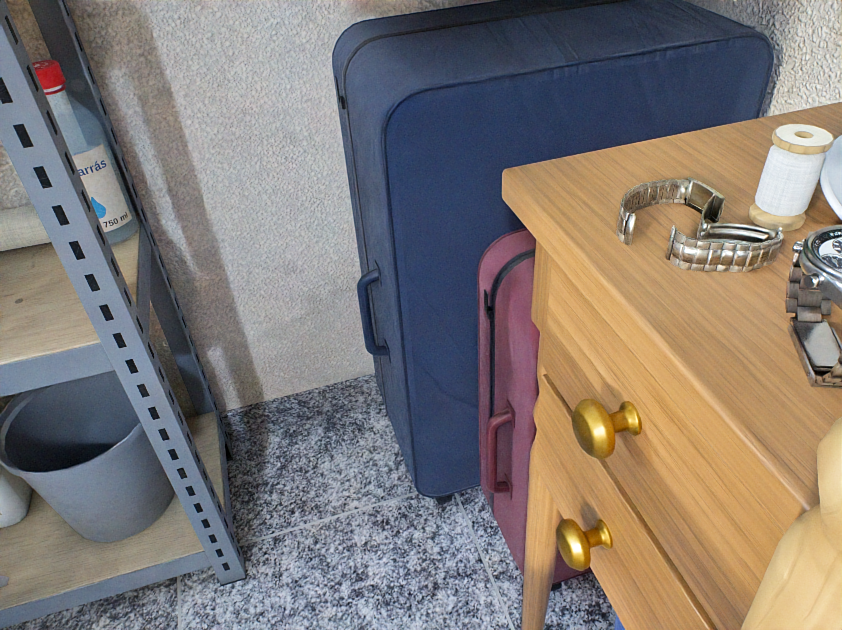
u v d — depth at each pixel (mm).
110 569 934
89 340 689
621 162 437
